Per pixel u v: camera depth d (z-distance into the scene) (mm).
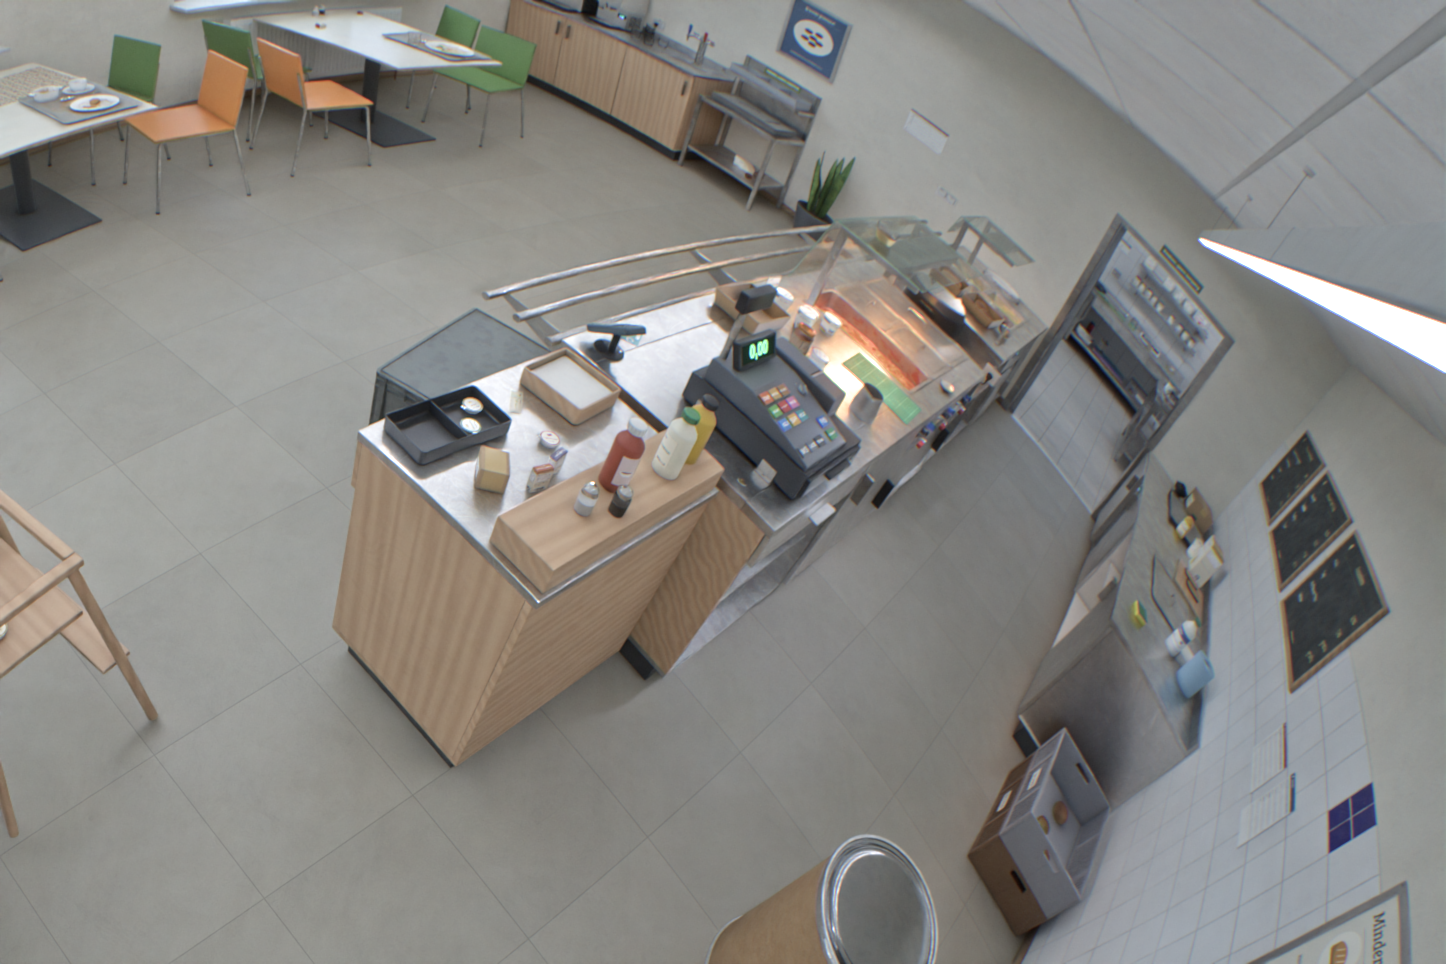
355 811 2594
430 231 3586
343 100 3400
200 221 3576
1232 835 1215
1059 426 3699
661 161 4208
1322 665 838
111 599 2819
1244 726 1336
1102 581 2695
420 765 2641
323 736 2667
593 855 2556
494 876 2535
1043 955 2212
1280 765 1016
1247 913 991
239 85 3001
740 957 2230
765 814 2604
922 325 2386
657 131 4070
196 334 3254
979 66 1683
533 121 4262
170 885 2525
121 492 2964
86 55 3390
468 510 1845
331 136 3974
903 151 2816
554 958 2461
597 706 2713
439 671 2288
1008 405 3550
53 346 3240
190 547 2885
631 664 2759
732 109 3475
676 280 3586
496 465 1809
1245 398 1470
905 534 3063
